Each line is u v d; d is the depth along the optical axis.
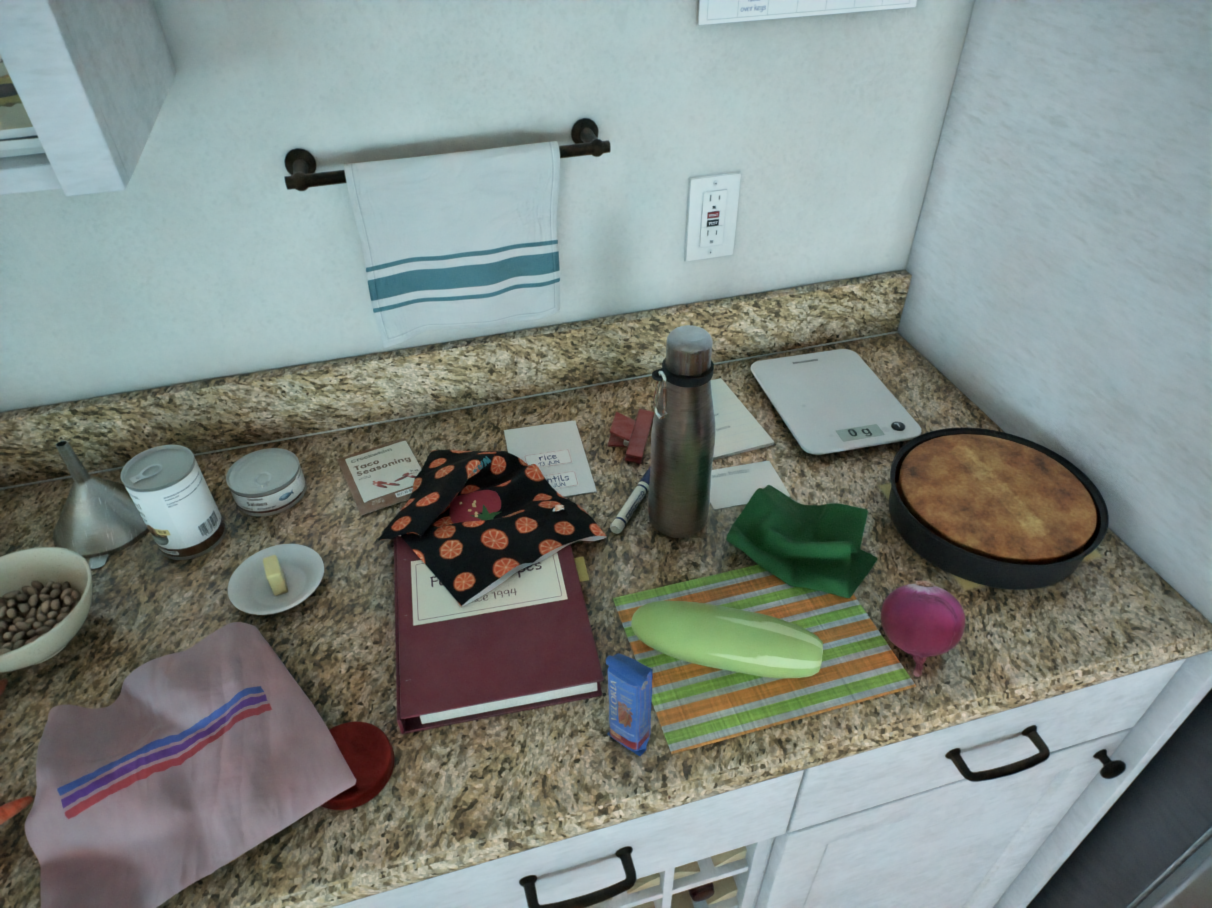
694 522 0.919
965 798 0.957
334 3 0.810
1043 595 0.869
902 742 0.803
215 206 0.900
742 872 1.006
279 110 0.857
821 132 1.049
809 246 1.157
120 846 0.666
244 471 0.989
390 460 1.047
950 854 1.101
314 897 0.649
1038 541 0.858
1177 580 0.869
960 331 1.135
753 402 1.142
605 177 1.006
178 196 0.883
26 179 0.571
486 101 0.910
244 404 1.041
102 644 0.835
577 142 0.961
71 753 0.694
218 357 1.014
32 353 0.947
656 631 0.785
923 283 1.195
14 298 0.903
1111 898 1.118
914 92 1.049
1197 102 0.750
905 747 0.813
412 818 0.691
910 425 1.068
